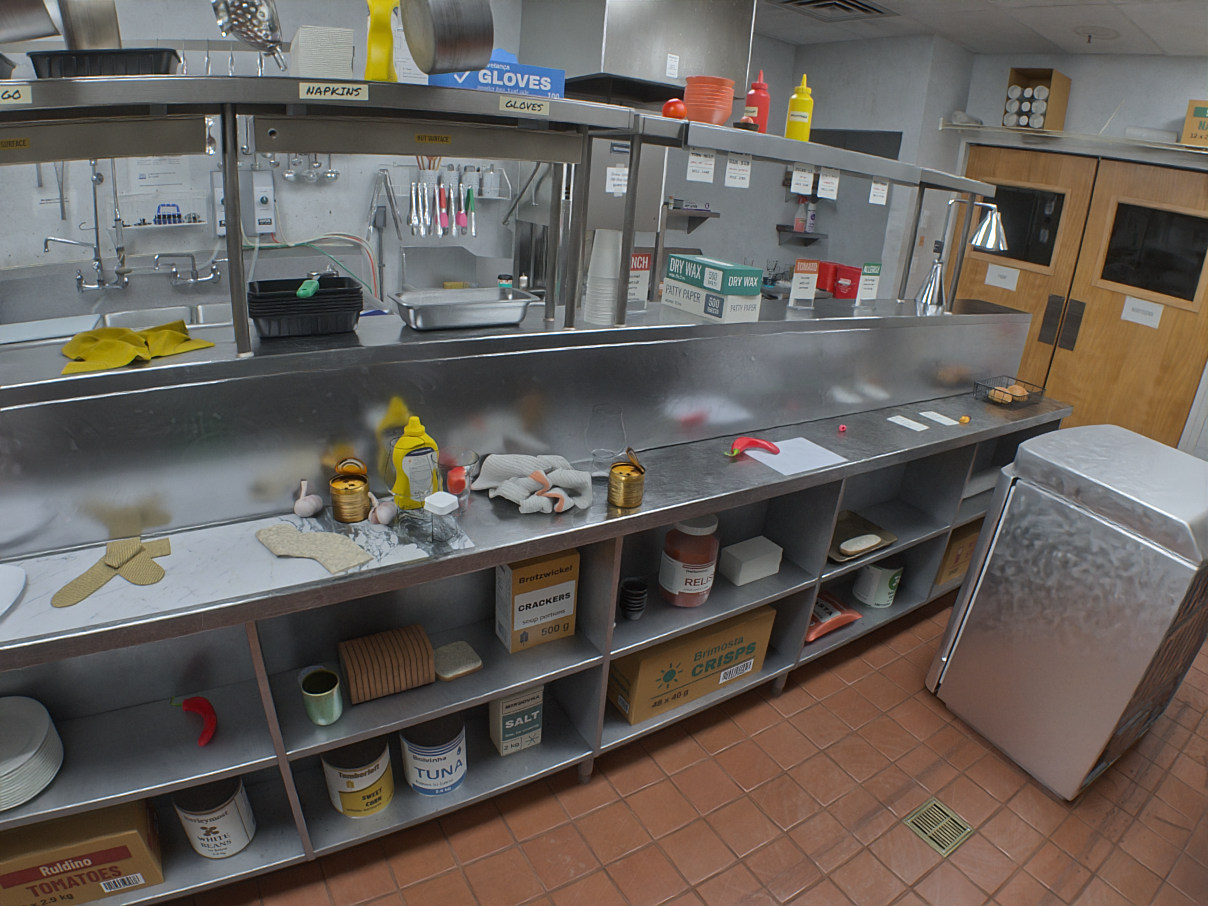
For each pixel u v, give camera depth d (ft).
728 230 16.293
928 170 6.164
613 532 4.581
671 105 4.675
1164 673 5.607
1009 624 6.175
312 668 4.679
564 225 11.073
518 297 5.146
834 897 4.900
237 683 4.486
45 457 3.338
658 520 4.769
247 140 10.173
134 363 3.574
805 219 16.880
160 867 3.969
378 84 3.282
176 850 4.180
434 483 4.505
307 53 3.213
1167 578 4.734
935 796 5.888
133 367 3.503
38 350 3.739
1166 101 9.895
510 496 4.510
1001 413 7.677
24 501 3.342
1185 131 9.122
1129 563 5.036
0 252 8.746
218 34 9.321
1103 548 5.248
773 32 14.210
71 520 3.535
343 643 4.504
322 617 4.681
